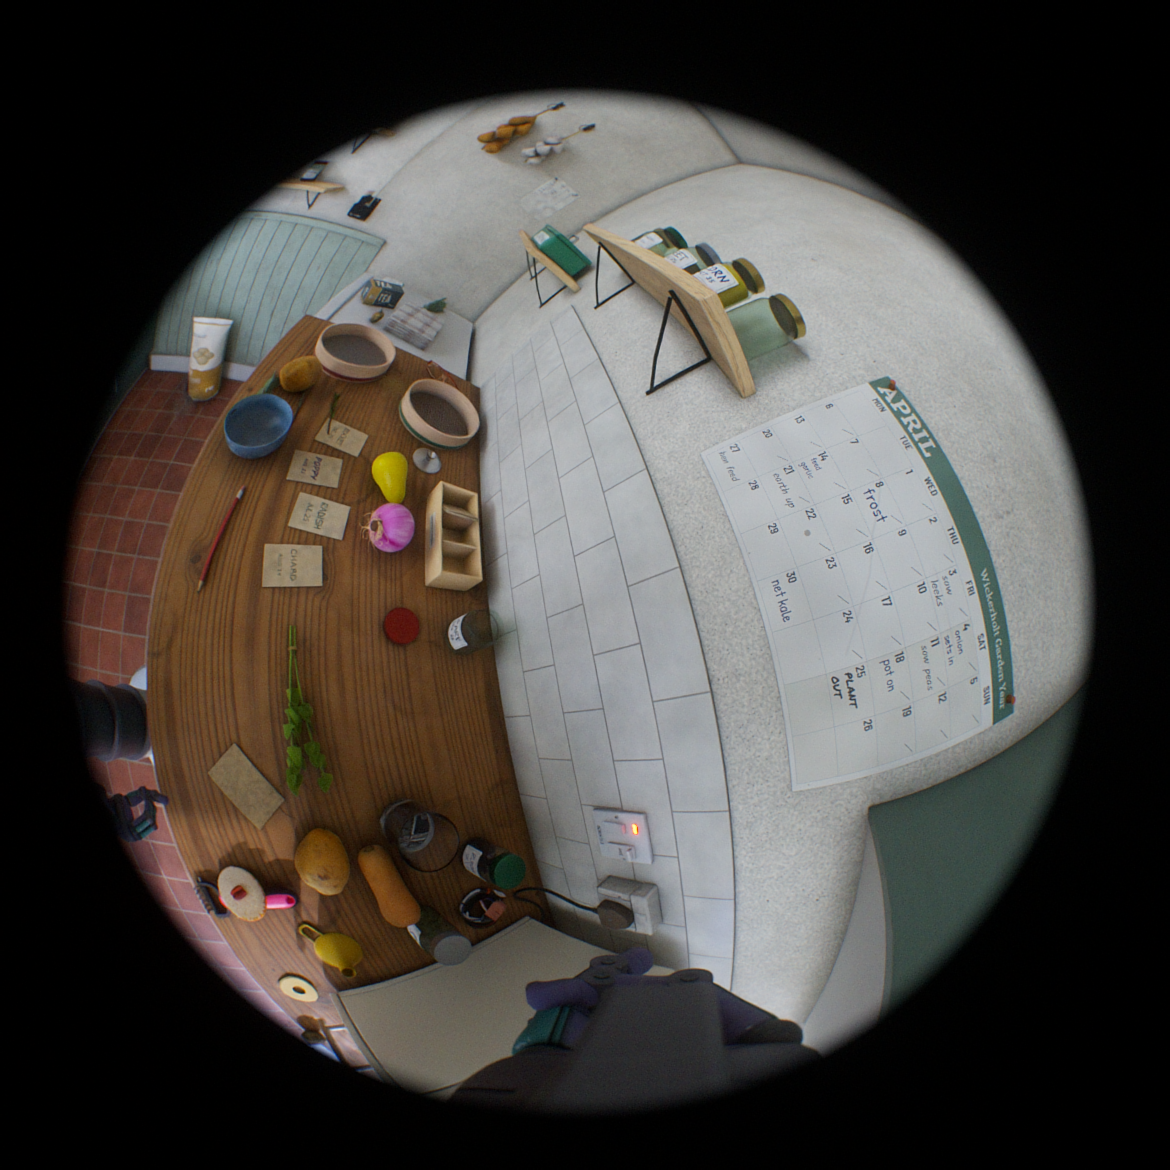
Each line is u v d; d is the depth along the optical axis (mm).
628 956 54
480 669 527
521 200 434
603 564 422
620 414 424
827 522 247
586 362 485
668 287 232
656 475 386
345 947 140
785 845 228
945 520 152
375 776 324
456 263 677
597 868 372
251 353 545
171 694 124
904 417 170
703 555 340
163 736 95
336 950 126
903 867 76
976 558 125
